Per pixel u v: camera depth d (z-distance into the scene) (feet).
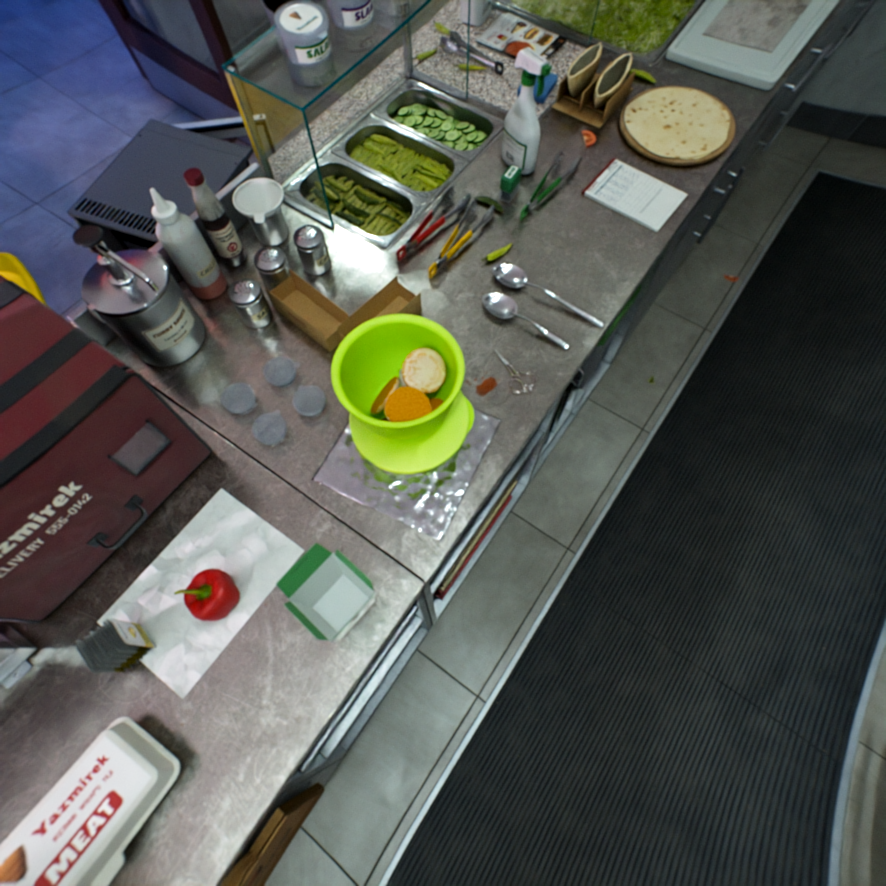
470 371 3.850
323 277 4.211
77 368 2.718
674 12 5.457
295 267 4.254
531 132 4.301
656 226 4.355
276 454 3.599
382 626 3.146
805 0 5.282
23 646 3.038
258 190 4.184
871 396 7.068
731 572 6.159
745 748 5.462
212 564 3.304
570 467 6.700
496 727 5.545
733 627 5.917
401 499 3.459
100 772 2.669
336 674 3.045
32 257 8.155
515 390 3.764
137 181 6.214
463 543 4.415
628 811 5.254
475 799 5.299
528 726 5.545
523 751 5.455
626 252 4.282
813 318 7.579
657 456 6.750
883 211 8.335
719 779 5.363
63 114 9.378
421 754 5.453
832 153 8.850
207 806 2.805
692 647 5.844
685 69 5.179
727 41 5.188
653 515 6.440
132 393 2.766
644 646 5.847
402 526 3.387
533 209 4.481
